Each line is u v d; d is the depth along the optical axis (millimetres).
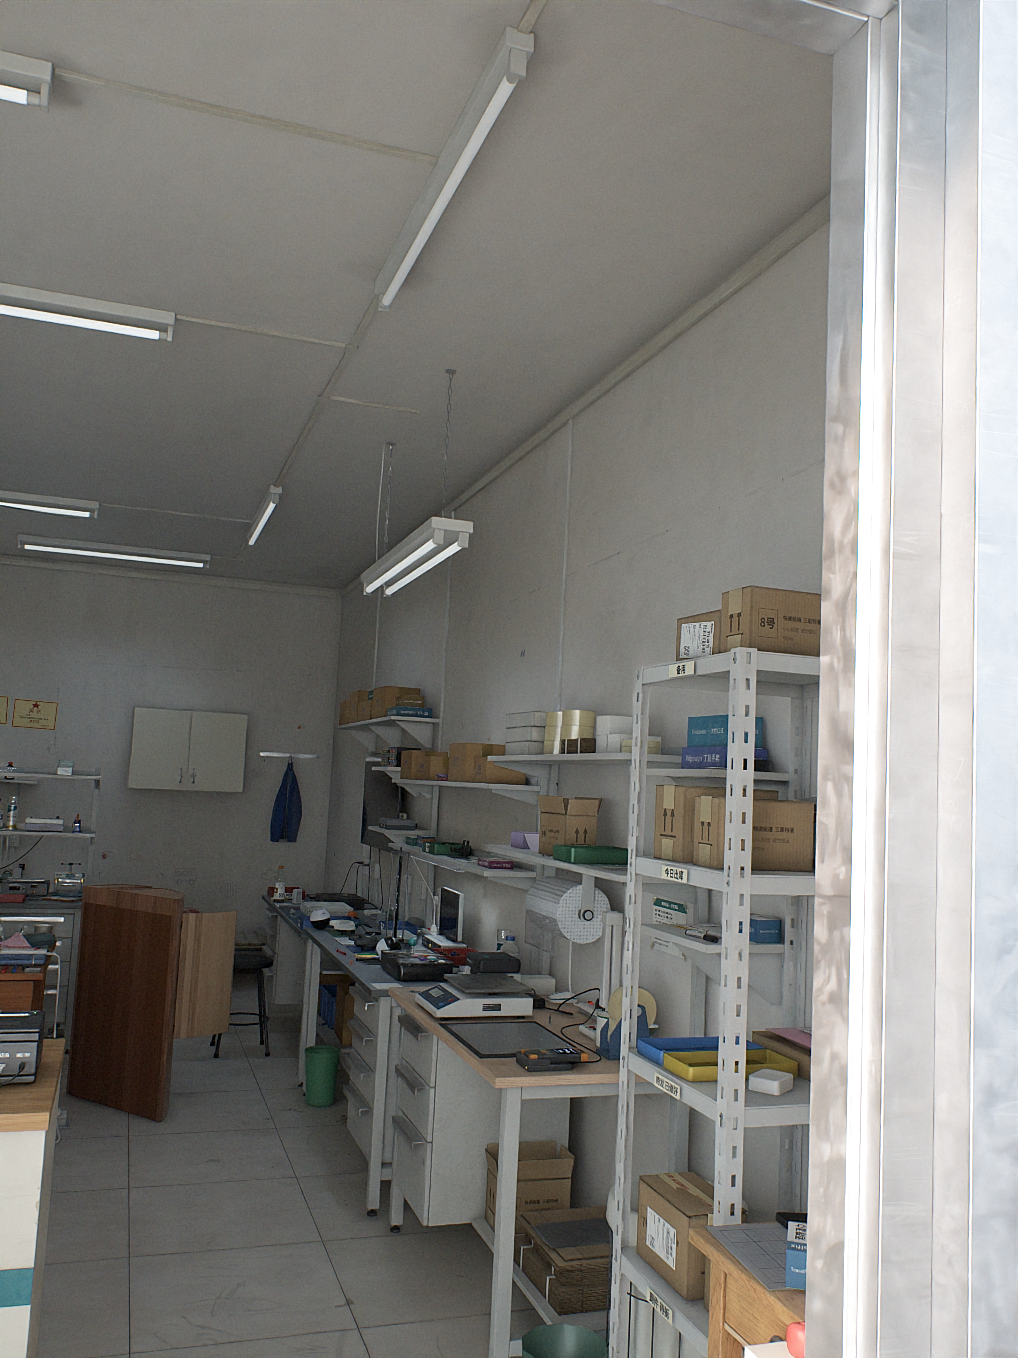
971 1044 688
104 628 8305
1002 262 742
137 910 5015
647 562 3562
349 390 4301
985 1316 676
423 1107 3504
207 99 2477
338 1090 5426
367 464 5308
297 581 8638
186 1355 2910
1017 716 718
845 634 868
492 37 2224
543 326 3612
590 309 3466
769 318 2962
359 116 2512
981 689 710
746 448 3024
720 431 3170
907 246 824
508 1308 2752
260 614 8684
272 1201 3982
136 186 2864
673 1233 2236
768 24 912
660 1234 2287
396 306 3514
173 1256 3495
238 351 3957
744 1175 2757
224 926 5116
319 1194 4071
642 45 2226
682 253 3077
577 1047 3109
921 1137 770
